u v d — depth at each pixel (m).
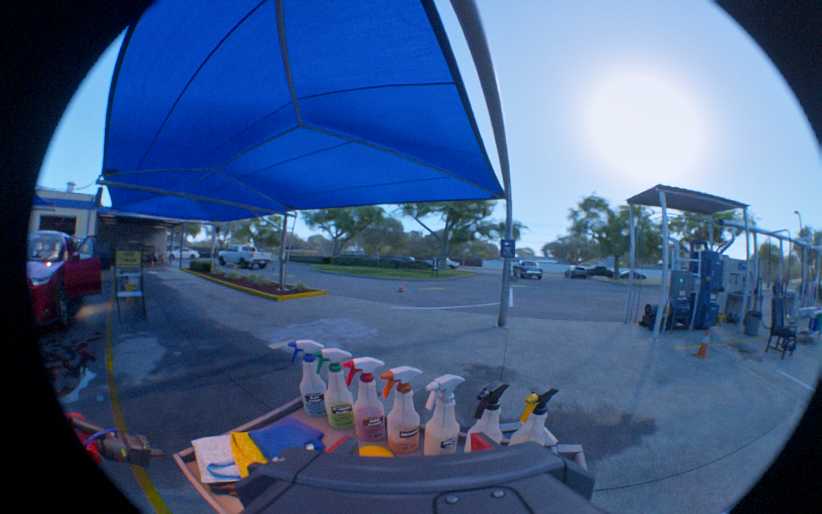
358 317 4.720
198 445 0.240
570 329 4.271
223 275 8.414
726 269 3.278
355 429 0.576
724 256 3.324
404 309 5.860
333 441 0.499
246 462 0.270
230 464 0.244
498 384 0.456
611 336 3.615
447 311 5.898
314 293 6.595
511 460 0.053
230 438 0.301
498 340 3.702
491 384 0.458
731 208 2.644
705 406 0.932
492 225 19.849
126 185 1.873
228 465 0.237
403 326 4.329
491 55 0.938
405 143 3.132
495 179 3.665
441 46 1.016
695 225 14.629
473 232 21.240
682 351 2.326
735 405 0.654
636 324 4.285
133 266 1.898
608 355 2.747
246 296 5.370
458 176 4.267
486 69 1.048
